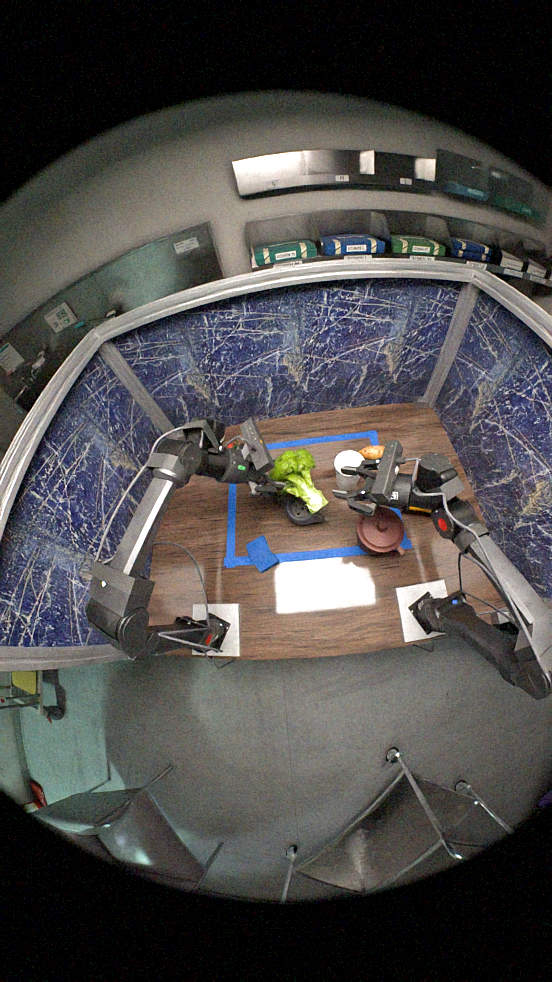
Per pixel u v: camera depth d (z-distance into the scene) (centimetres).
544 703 79.4
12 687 106.9
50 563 40.6
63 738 104.4
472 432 67.4
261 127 32.6
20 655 26.1
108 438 63.3
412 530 69.6
